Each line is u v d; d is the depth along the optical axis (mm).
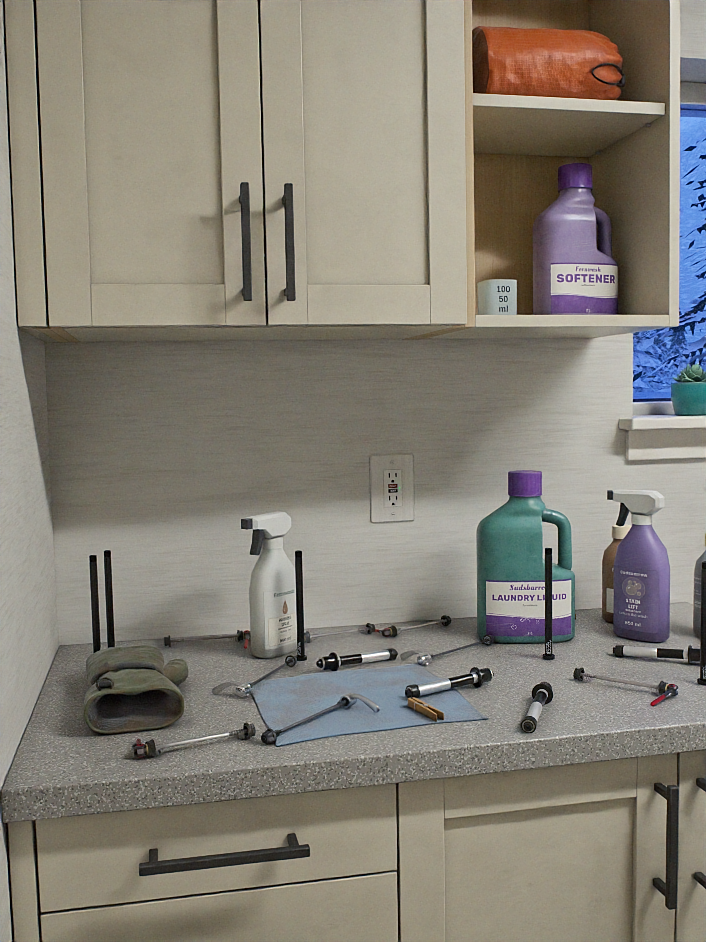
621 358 1790
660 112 1462
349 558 1712
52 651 1534
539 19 1689
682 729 1175
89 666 1332
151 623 1649
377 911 1135
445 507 1742
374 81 1344
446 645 1569
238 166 1307
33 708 1294
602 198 1682
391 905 1138
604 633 1625
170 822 1075
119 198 1286
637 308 1574
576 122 1499
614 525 1698
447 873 1158
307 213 1339
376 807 1124
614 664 1439
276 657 1516
